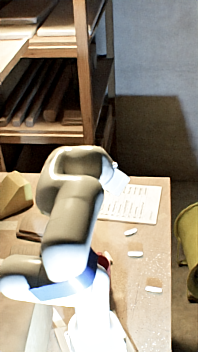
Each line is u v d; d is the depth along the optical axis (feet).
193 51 8.812
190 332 7.158
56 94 7.059
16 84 7.811
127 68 9.190
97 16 6.489
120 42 8.892
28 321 3.153
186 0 8.261
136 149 10.277
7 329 3.101
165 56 8.944
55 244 2.290
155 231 4.850
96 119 6.702
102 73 8.192
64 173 2.888
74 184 2.617
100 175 2.844
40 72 8.386
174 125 9.809
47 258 2.325
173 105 9.539
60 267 2.313
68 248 2.284
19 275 2.503
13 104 7.035
